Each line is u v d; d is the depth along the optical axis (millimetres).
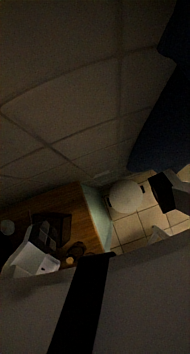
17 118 131
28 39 65
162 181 79
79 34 73
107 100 156
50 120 156
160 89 160
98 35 77
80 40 77
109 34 78
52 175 372
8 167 228
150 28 77
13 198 461
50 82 106
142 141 253
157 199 86
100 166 464
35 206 453
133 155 350
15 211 461
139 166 387
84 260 53
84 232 428
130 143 339
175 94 122
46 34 66
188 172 1160
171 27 50
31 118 140
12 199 470
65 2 50
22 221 454
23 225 453
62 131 189
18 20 52
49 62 87
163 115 159
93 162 391
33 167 272
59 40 73
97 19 65
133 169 451
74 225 433
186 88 108
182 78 103
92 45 84
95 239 422
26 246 90
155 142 225
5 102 106
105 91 139
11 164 223
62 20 60
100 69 109
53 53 81
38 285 52
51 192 451
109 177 780
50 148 224
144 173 1139
